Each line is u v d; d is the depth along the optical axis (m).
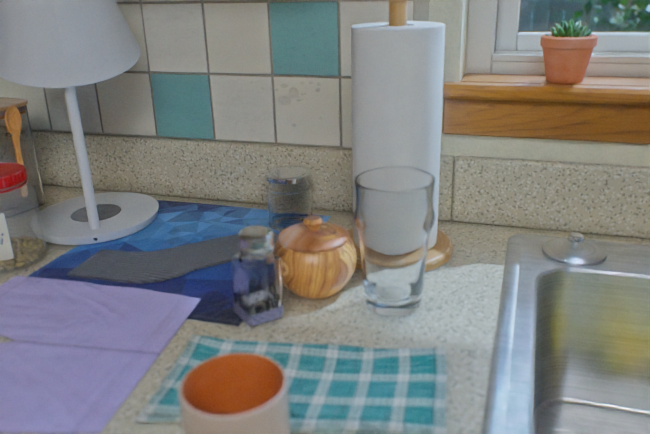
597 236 0.895
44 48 0.815
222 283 0.792
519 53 0.972
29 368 0.629
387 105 0.746
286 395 0.466
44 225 0.948
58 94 1.113
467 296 0.746
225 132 1.039
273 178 0.911
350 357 0.628
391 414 0.544
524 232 0.915
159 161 1.081
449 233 0.920
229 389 0.518
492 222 0.940
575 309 0.814
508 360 0.620
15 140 1.004
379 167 0.777
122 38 0.876
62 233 0.916
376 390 0.578
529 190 0.906
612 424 0.807
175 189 1.091
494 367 0.608
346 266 0.730
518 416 0.544
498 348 0.637
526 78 0.909
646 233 0.878
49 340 0.676
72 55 0.826
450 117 0.913
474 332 0.673
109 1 0.858
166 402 0.566
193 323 0.706
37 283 0.800
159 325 0.699
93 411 0.565
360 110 0.771
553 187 0.894
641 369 0.811
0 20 0.826
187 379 0.483
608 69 0.907
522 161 0.898
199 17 0.982
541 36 0.865
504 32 0.973
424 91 0.745
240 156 1.030
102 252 0.878
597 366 0.827
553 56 0.851
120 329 0.693
